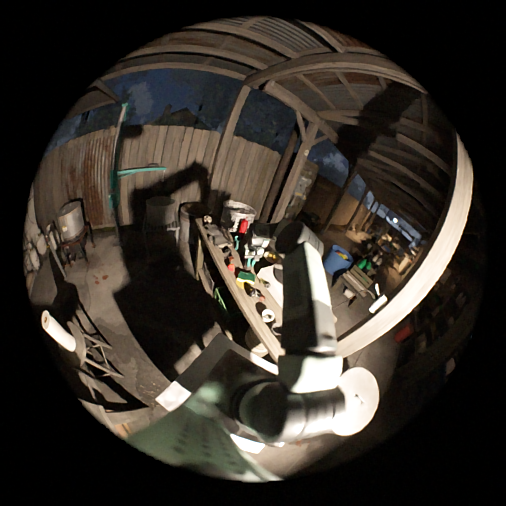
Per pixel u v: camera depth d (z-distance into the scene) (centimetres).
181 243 210.4
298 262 28.0
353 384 47.3
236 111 153.5
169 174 187.6
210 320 132.1
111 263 127.2
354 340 64.5
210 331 122.4
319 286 24.1
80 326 48.9
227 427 12.9
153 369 70.1
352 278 218.6
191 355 96.2
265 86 107.6
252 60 70.5
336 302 208.8
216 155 198.5
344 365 116.0
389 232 1042.0
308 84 104.7
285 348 18.5
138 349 77.0
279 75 81.1
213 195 236.2
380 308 55.3
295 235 32.4
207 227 118.6
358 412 27.7
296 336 18.5
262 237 56.3
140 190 172.8
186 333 111.5
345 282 207.2
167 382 66.7
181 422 6.4
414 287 38.2
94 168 93.3
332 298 214.4
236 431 12.3
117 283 113.9
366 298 241.7
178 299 137.2
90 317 65.4
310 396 11.2
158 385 60.5
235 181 263.3
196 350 101.9
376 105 80.4
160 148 151.4
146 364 70.4
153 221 147.0
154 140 137.2
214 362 42.9
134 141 117.8
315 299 21.1
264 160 262.4
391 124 98.7
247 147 226.6
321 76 78.3
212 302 129.3
